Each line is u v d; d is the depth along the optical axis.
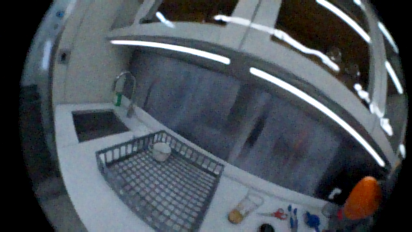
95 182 0.201
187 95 0.615
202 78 0.580
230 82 0.539
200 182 0.456
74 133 0.272
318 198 0.410
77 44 0.278
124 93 0.811
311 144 0.435
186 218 0.271
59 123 0.221
